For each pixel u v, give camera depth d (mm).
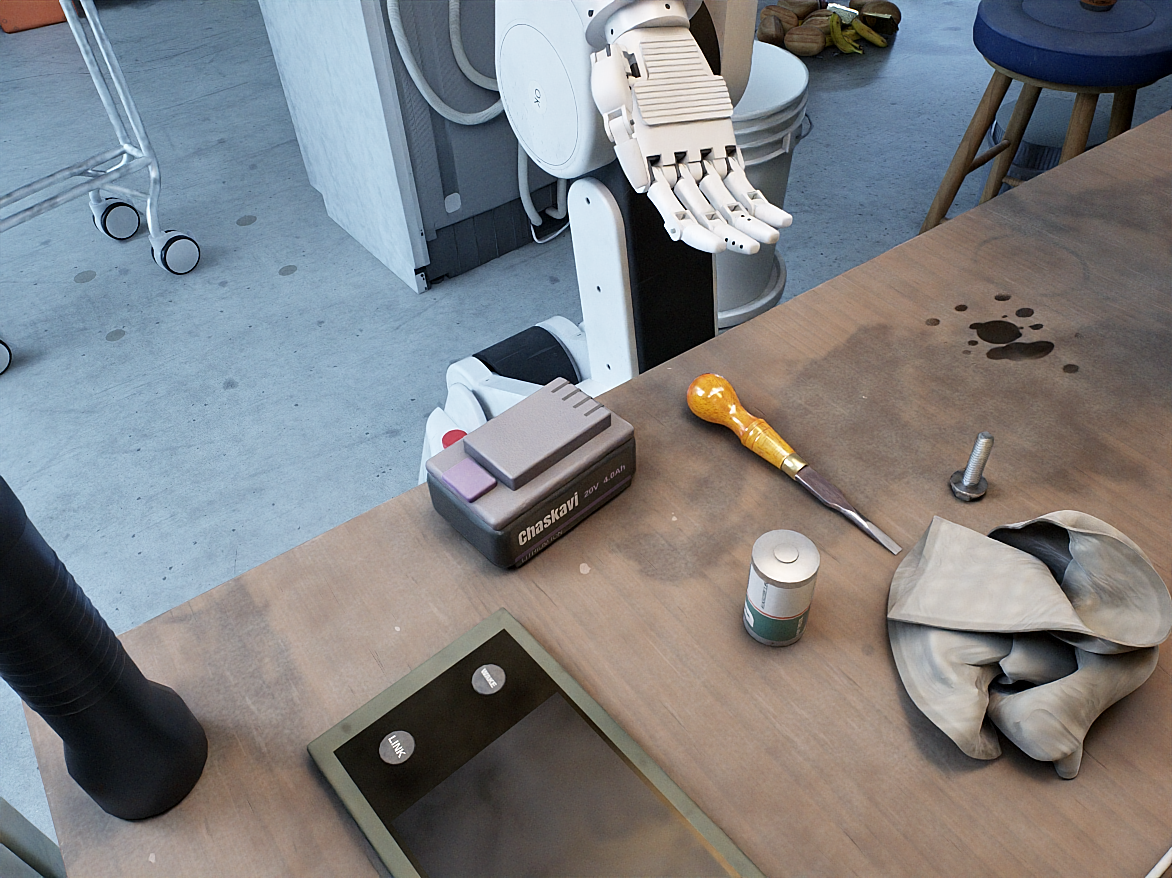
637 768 432
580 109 778
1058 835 413
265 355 2147
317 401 2020
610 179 871
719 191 577
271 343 2179
